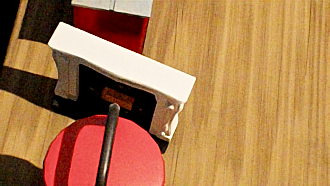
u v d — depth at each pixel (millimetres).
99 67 536
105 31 617
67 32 545
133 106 608
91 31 620
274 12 712
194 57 675
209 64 673
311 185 629
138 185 446
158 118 591
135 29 607
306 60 690
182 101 530
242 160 631
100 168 399
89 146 454
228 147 635
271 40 696
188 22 693
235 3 711
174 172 618
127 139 460
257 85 670
